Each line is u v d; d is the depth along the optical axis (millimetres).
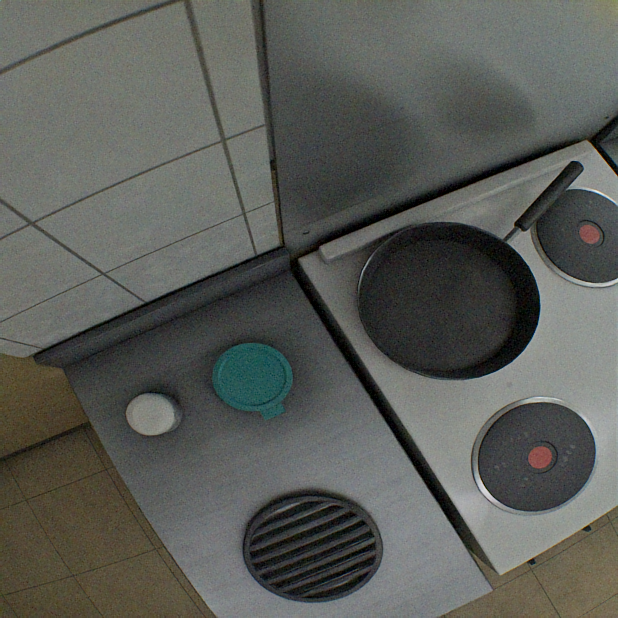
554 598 1390
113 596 1372
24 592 1354
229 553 626
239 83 294
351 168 502
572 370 687
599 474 648
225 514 640
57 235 368
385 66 340
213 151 360
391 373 682
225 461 659
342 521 641
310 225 620
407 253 712
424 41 325
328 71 319
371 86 361
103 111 261
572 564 1423
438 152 561
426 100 420
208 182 403
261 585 599
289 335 705
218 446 664
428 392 677
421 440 660
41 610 1339
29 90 216
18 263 377
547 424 659
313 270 717
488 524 630
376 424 676
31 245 362
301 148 415
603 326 705
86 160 298
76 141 275
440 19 304
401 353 677
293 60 292
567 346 696
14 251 357
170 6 207
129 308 616
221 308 713
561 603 1384
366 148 470
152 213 410
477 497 640
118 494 1467
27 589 1358
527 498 632
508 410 667
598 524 1460
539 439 654
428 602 610
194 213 447
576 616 1368
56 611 1342
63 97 234
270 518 640
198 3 213
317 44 285
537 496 633
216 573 617
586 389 680
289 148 406
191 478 652
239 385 620
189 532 632
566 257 722
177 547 625
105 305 566
